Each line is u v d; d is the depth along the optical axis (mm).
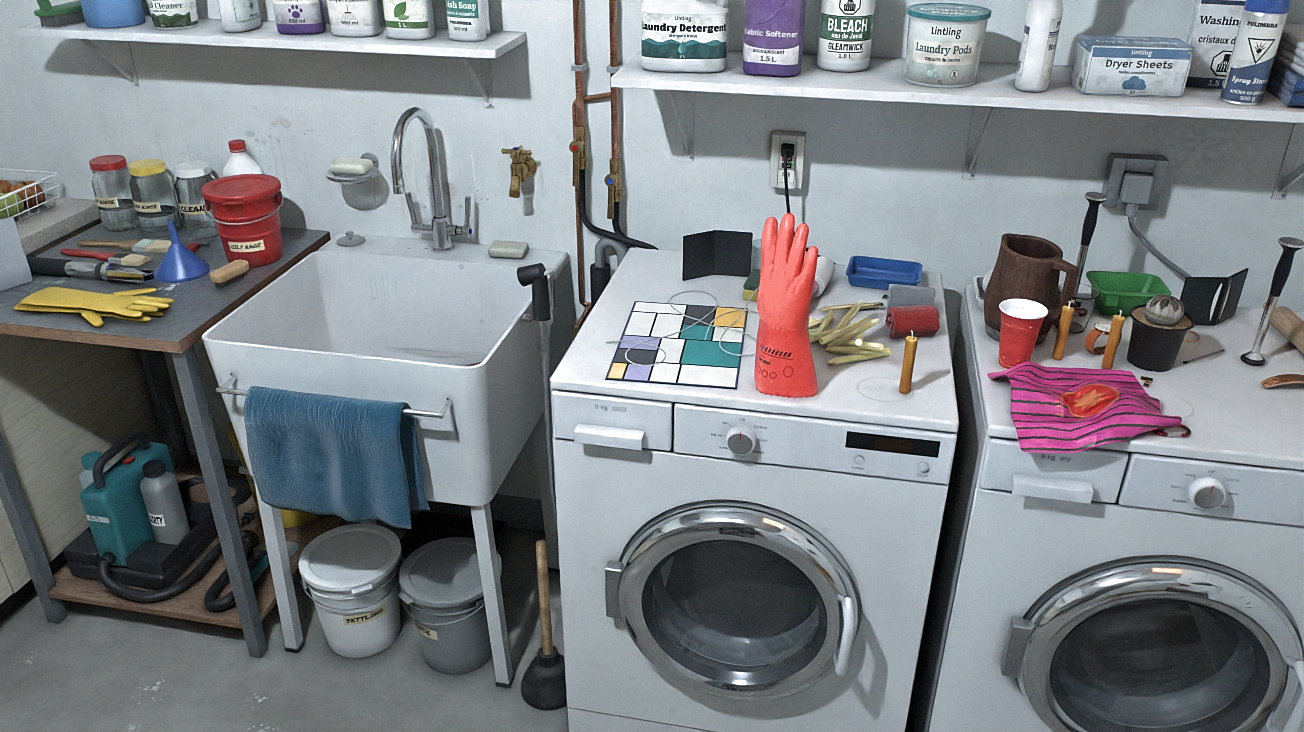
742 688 1902
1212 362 1769
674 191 2246
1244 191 1999
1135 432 1536
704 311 1941
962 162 2086
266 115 2366
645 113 2176
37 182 2416
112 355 2668
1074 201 2077
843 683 1902
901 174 2124
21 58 2430
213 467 2109
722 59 1876
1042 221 2110
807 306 1575
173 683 2301
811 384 1647
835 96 1783
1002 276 1785
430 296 2360
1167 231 2067
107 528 2362
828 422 1637
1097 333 1765
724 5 1852
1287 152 1946
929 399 1652
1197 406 1635
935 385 1693
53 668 2341
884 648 1841
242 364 1963
